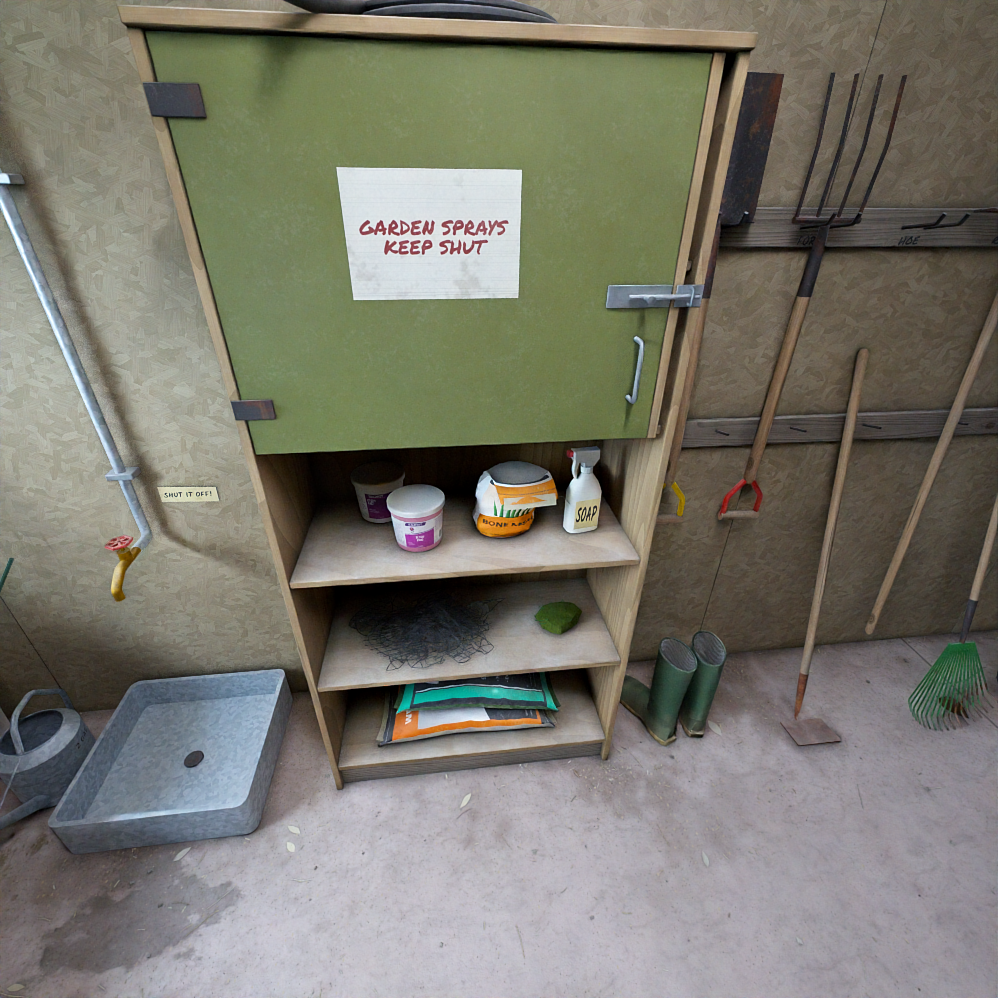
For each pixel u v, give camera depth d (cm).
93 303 120.9
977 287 144.5
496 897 139.7
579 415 106.7
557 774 169.8
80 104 102.5
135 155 107.6
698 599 196.3
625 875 144.4
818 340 147.1
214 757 170.3
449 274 89.7
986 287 144.8
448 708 165.6
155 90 72.5
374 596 172.2
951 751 177.7
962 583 209.6
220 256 84.3
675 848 150.5
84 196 110.2
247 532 157.9
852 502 180.2
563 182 84.6
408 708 156.4
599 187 85.6
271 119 76.0
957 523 191.6
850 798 163.5
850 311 143.8
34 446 136.6
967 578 208.3
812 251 127.9
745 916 136.3
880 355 151.9
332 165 79.7
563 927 134.0
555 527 141.6
